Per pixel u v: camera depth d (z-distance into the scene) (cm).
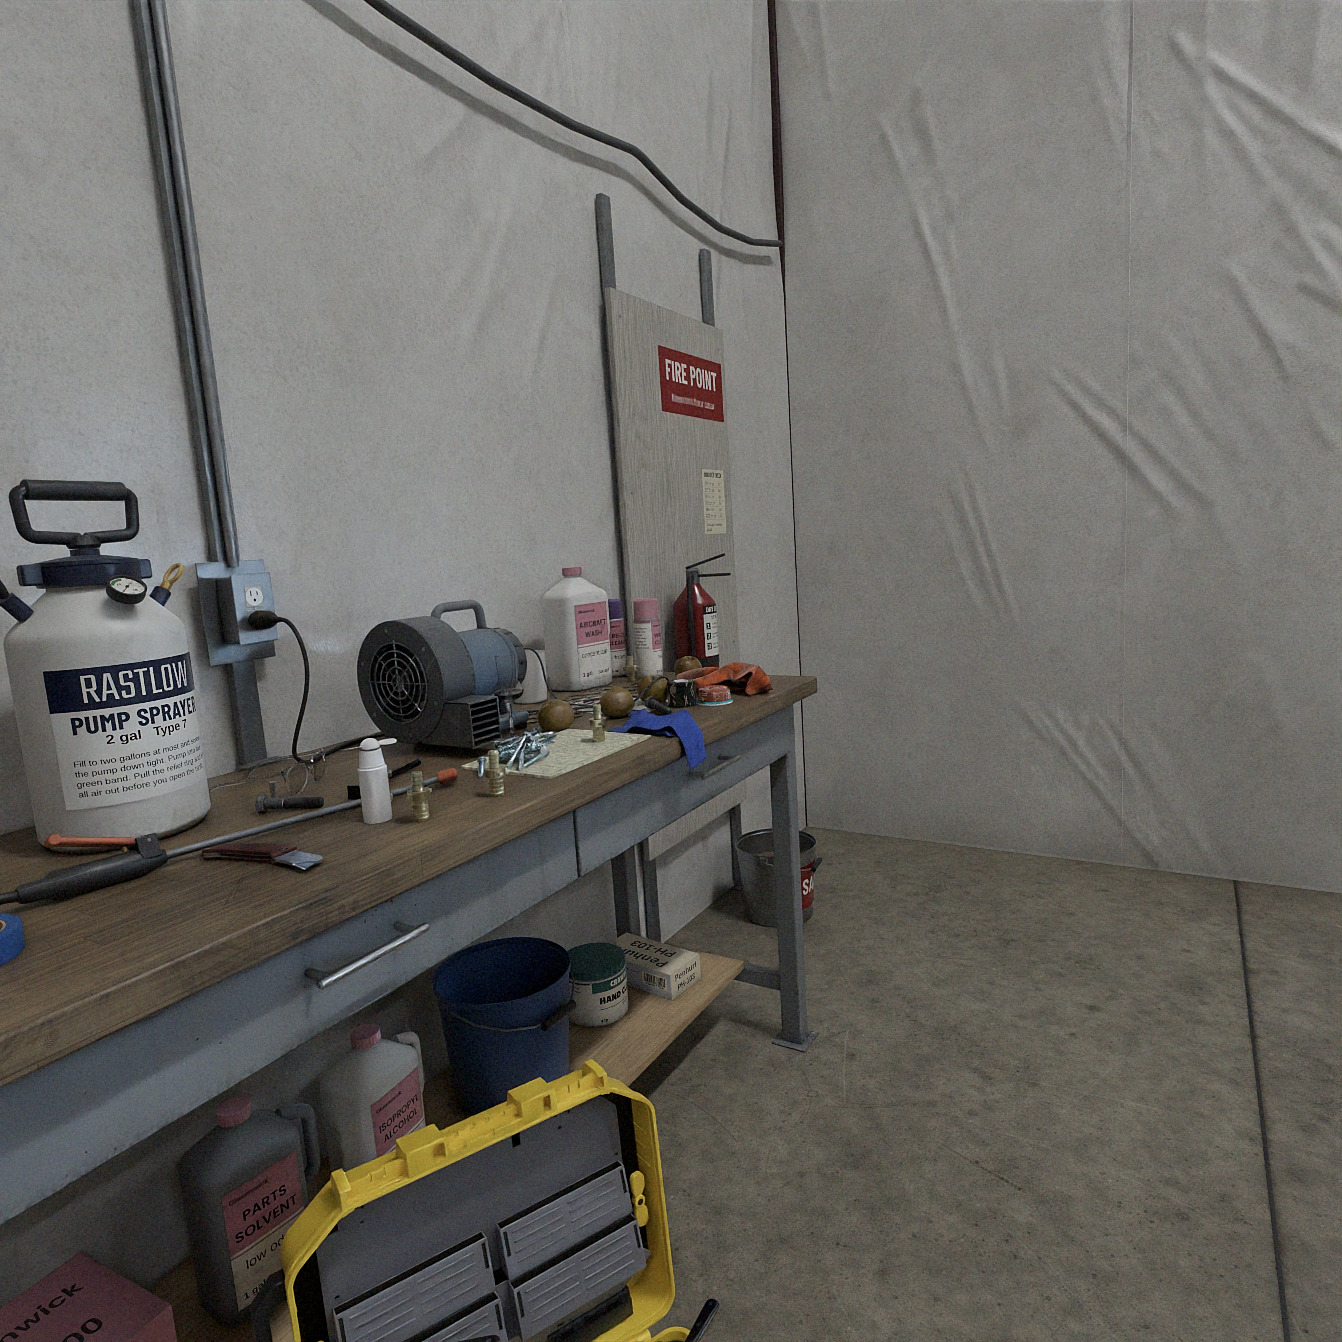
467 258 191.9
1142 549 288.8
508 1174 113.5
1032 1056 201.6
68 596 103.8
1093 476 292.9
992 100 293.1
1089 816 310.7
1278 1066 192.3
